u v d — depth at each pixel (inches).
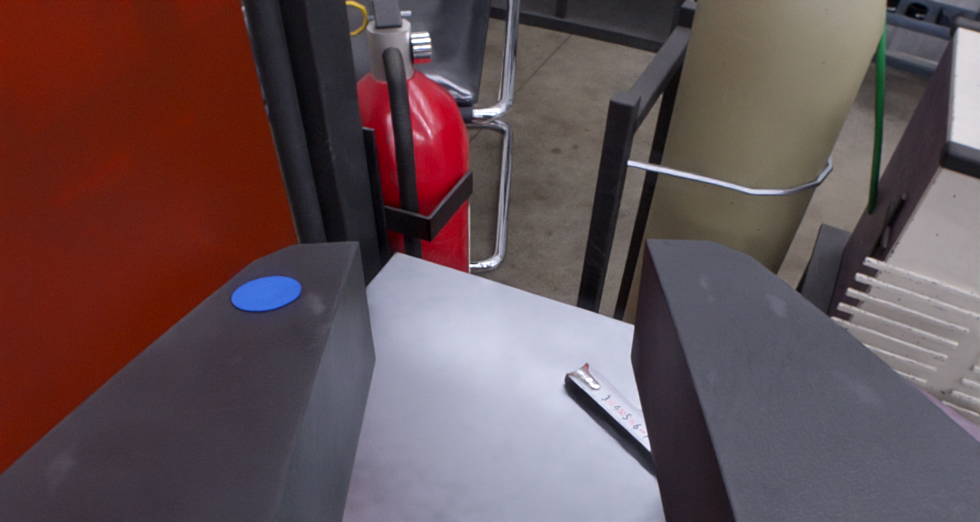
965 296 26.57
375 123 25.04
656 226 35.54
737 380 3.42
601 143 83.29
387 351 21.38
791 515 2.77
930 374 30.66
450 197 26.75
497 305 22.43
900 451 3.03
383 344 21.54
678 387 3.72
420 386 20.65
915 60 95.37
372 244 27.34
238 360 3.65
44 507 2.91
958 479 2.89
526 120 85.96
